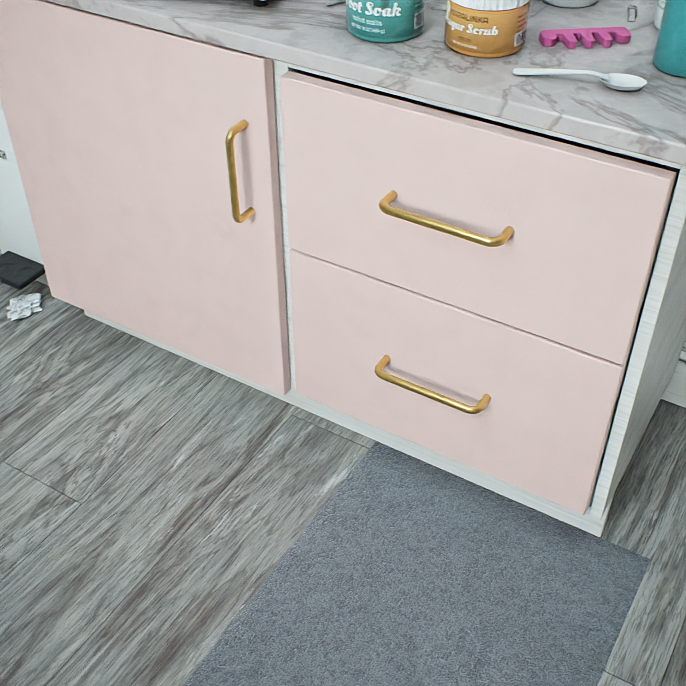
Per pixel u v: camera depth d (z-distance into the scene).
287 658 1.117
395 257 1.082
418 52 0.972
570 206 0.920
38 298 1.637
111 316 1.475
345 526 1.268
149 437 1.403
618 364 1.005
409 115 0.959
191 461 1.366
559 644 1.129
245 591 1.195
